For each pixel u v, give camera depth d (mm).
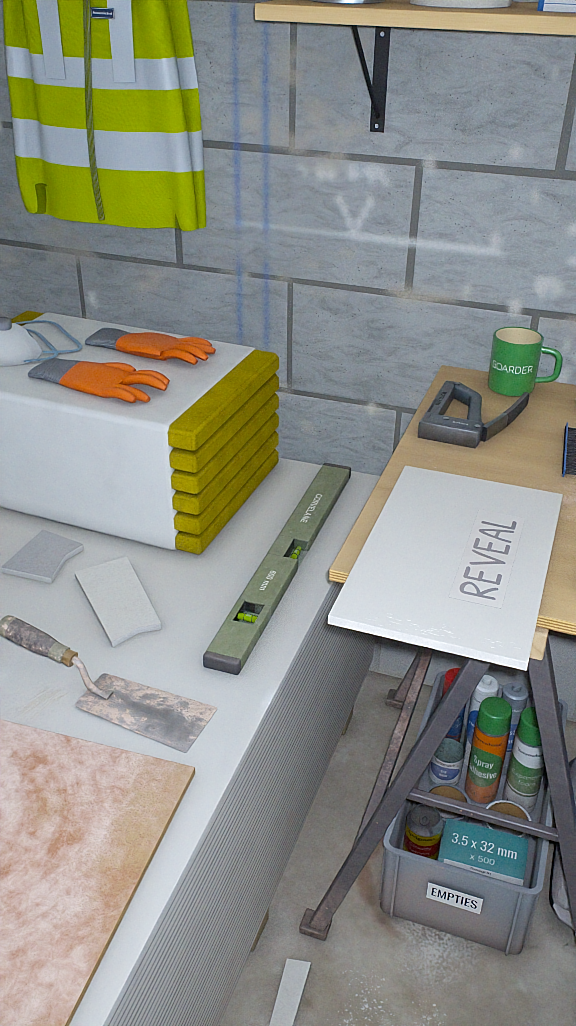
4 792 1110
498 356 1493
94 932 958
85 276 1831
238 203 1644
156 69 1505
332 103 1501
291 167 1578
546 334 1578
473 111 1436
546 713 1141
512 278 1548
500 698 1711
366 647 1933
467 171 1485
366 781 1845
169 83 1512
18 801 1099
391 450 1800
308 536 1563
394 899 1568
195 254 1725
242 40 1498
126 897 993
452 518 1180
